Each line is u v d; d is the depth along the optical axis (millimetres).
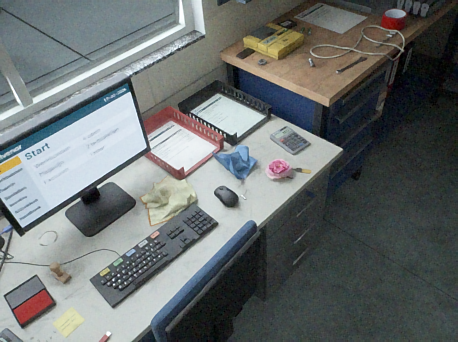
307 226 1888
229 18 1897
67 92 1564
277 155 1659
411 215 2315
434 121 2848
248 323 1954
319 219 1963
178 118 1879
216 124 1815
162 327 1067
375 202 2398
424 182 2475
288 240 1797
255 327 1938
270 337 1900
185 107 1889
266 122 1810
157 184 1578
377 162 2620
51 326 1227
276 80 1780
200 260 1343
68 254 1402
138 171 1657
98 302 1268
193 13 1809
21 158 1201
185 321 1100
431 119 2865
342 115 1794
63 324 1227
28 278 1349
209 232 1419
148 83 1733
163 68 1754
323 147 1671
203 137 1767
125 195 1554
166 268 1332
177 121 1857
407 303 1965
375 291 2018
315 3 2216
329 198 2445
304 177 1564
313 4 2210
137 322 1213
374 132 2567
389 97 2799
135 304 1254
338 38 1944
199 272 1132
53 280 1336
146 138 1524
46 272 1359
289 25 2037
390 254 2153
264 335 1909
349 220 2323
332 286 2052
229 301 1331
